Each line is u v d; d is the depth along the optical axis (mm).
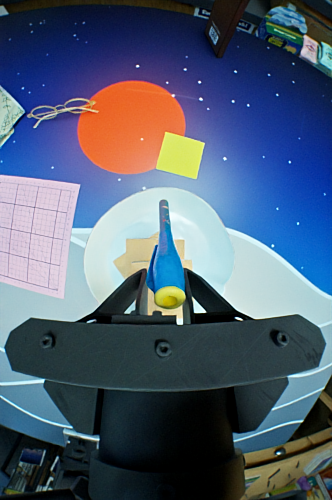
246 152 345
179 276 104
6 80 275
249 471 615
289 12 275
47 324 58
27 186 314
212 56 312
